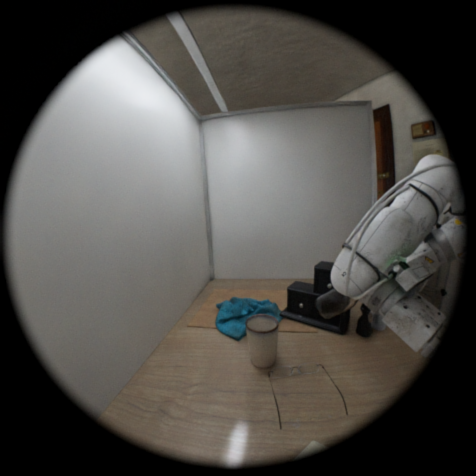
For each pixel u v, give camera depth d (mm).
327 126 1028
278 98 2257
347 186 1055
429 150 1401
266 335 490
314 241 1125
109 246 460
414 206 294
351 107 990
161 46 1312
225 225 1198
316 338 622
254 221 1166
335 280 342
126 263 517
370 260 300
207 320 774
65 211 348
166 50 1366
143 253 592
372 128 975
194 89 1974
